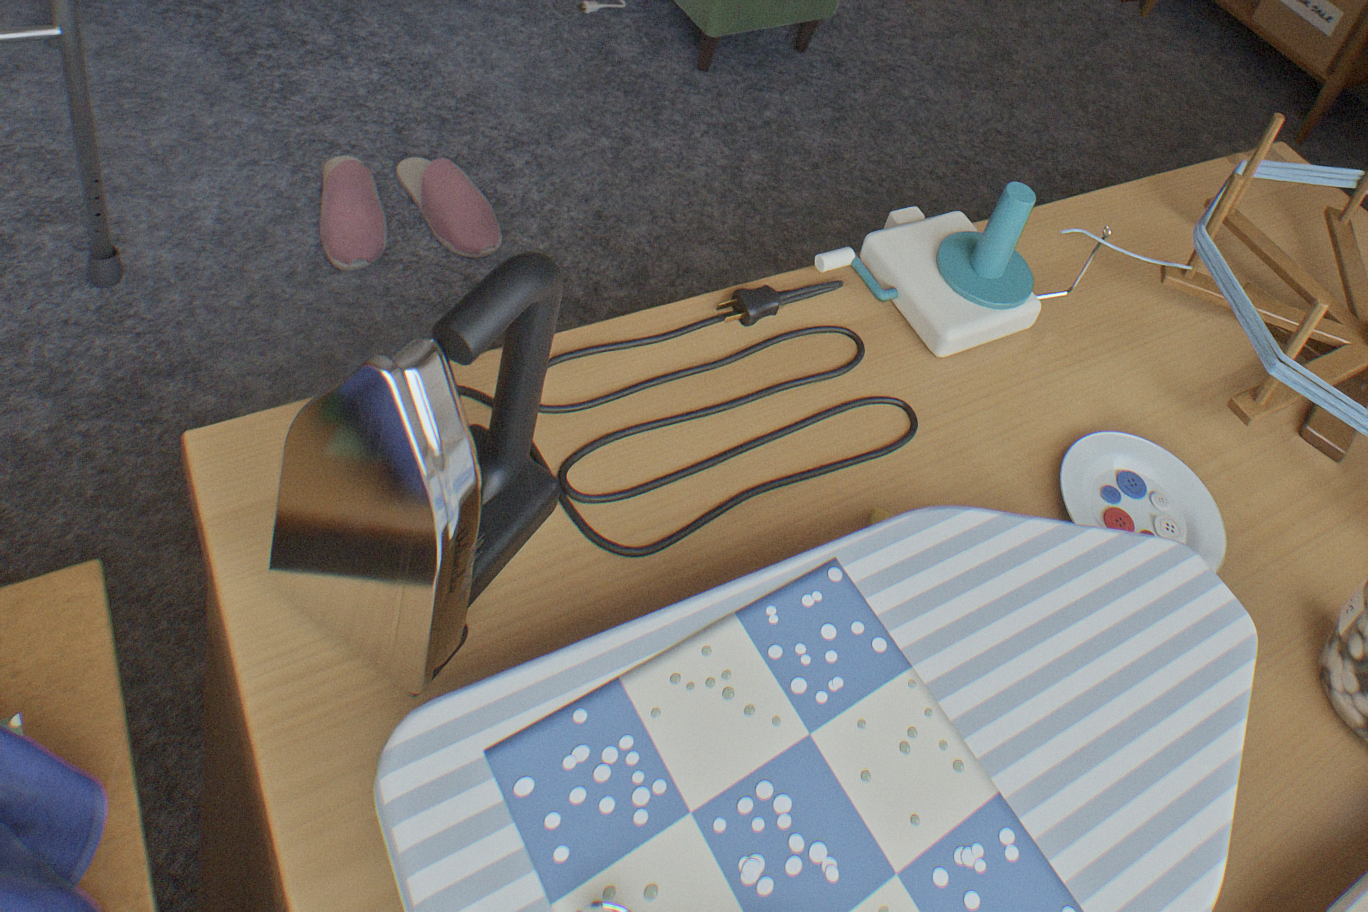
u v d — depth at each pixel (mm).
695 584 693
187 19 2169
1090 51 3030
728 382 822
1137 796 582
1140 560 699
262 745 565
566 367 795
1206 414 927
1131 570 692
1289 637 777
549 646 640
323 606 592
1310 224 1193
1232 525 842
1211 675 649
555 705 542
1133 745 603
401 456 513
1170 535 809
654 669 567
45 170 1796
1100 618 659
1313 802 688
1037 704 607
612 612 665
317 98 2092
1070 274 1023
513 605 653
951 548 670
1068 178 2534
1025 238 1047
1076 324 972
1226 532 835
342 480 541
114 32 2087
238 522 649
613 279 1934
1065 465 829
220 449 680
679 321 856
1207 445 900
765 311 871
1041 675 621
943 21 2946
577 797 513
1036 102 2753
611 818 510
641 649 574
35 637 593
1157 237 1103
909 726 578
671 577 692
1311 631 786
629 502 725
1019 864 541
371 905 526
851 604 624
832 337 885
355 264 1798
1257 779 690
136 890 523
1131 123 2793
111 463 1456
